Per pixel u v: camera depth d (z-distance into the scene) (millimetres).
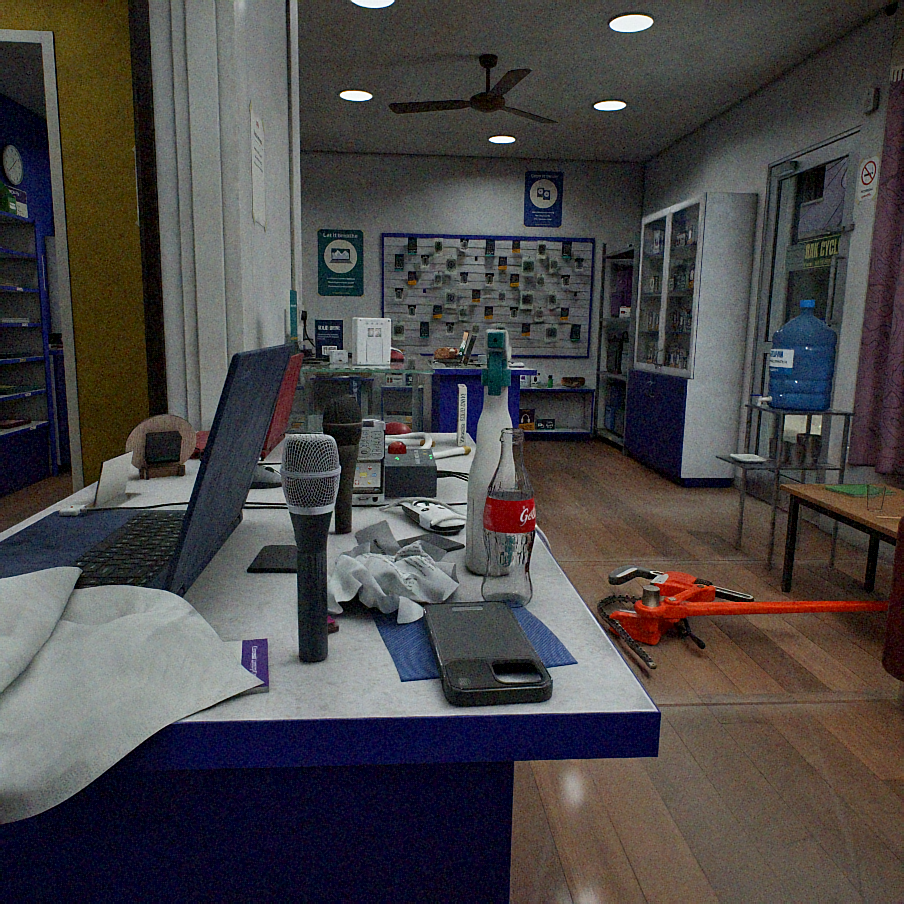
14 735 499
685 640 2594
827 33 3860
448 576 752
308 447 566
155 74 1762
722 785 1773
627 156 6708
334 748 524
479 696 540
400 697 552
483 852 648
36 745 494
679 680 2298
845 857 1537
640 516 4289
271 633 662
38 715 511
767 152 4665
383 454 1109
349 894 645
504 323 6971
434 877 648
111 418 3063
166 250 1831
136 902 631
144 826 620
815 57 4138
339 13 3713
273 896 640
